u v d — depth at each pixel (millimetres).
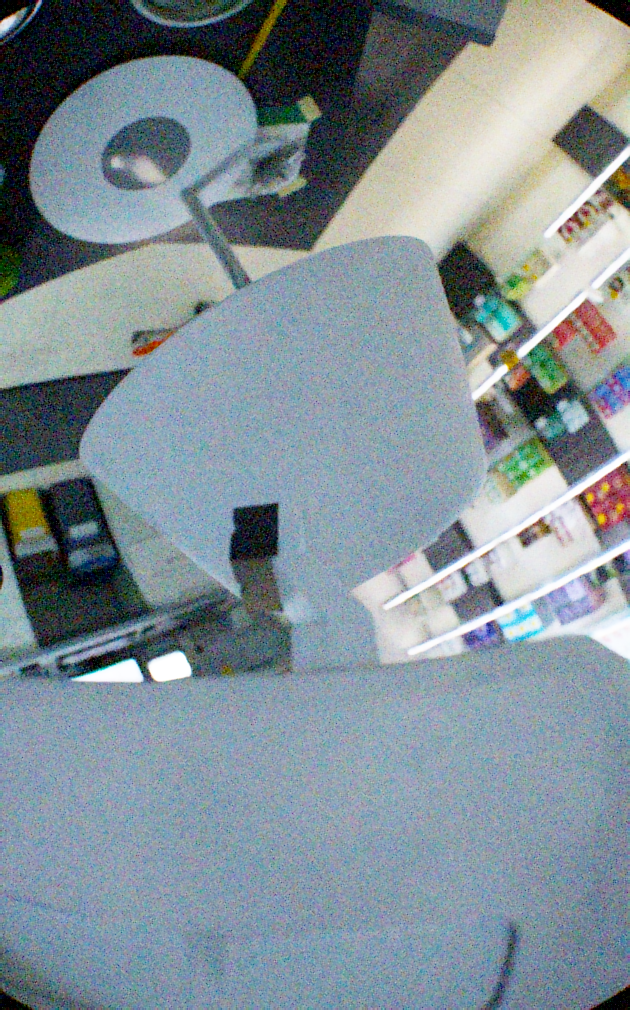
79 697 68
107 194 335
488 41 168
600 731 54
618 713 55
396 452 180
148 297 1773
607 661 62
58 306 1563
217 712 65
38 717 65
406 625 3106
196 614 2687
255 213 456
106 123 269
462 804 52
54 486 2592
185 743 62
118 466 192
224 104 301
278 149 386
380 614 3053
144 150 311
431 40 1073
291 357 162
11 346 1593
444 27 156
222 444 171
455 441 196
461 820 50
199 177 365
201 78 268
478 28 159
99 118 262
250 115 322
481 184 1911
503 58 1191
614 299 1662
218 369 160
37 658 2021
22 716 65
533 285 2045
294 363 162
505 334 2165
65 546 2502
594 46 1124
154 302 1815
